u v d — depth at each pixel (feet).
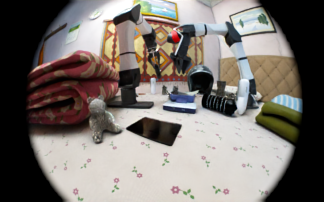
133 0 1.282
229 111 0.641
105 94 0.773
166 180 0.194
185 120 0.632
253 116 0.587
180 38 1.032
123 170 0.212
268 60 0.925
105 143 0.330
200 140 0.392
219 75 3.544
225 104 0.674
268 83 1.162
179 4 1.844
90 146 0.269
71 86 0.317
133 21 0.609
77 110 0.384
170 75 2.670
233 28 0.594
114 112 0.762
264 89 1.374
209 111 0.841
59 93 0.261
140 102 1.048
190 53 2.688
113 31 1.605
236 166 0.180
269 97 1.196
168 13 1.902
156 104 1.119
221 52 3.174
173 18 2.004
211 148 0.318
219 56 3.267
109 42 1.695
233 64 2.535
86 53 0.321
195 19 2.307
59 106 0.321
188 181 0.185
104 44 1.651
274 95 0.974
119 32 0.619
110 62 1.912
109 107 0.960
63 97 0.281
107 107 0.949
